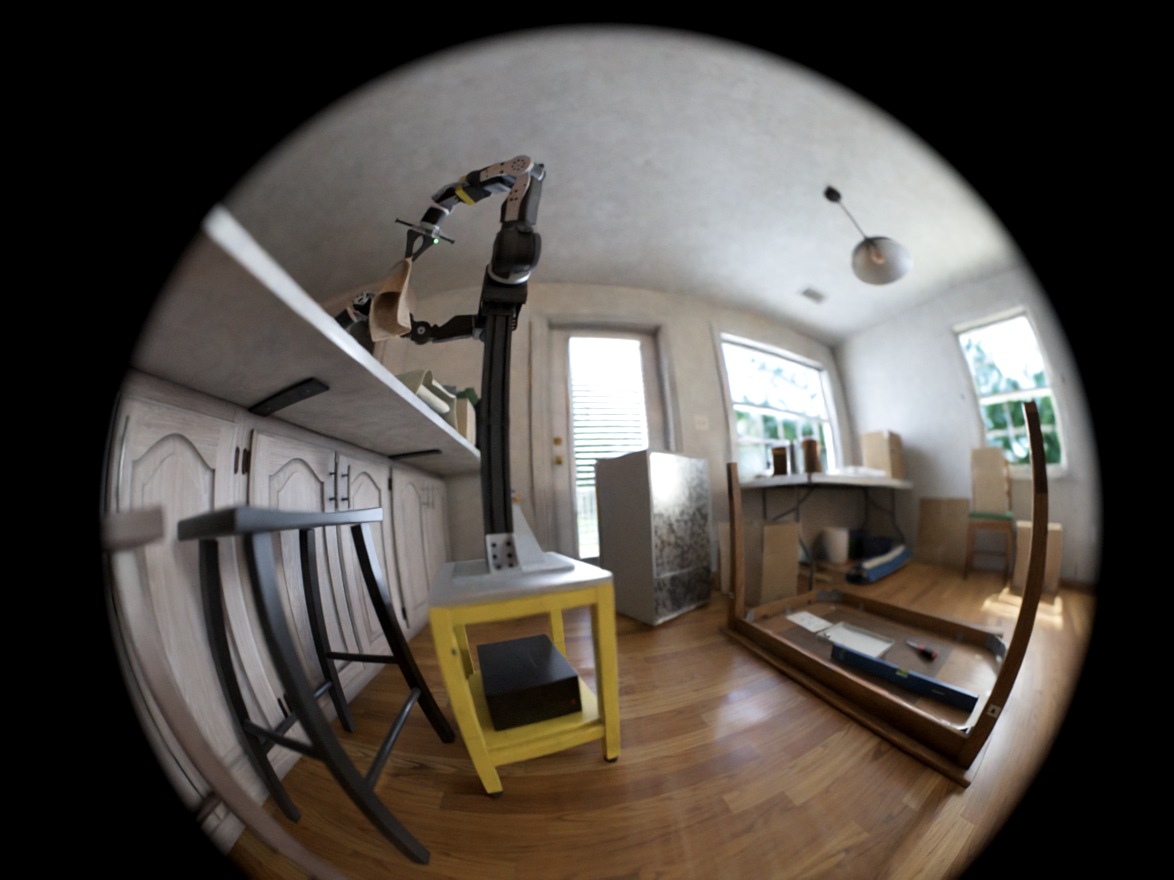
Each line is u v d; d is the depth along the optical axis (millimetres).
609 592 515
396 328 472
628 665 1015
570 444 1981
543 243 1320
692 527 1482
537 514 1845
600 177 789
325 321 217
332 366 312
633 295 1890
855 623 945
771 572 1379
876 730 378
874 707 430
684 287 1842
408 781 395
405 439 841
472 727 403
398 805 315
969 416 892
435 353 1661
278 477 398
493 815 361
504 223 357
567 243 1347
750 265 1433
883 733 353
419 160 391
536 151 559
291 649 204
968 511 1049
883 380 1770
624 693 835
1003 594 481
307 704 193
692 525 1482
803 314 1887
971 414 864
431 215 324
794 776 377
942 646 505
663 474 1351
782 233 1008
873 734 380
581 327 1934
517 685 512
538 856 274
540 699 519
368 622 764
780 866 177
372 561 490
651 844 300
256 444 307
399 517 1082
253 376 202
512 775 486
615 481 1501
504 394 570
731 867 212
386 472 968
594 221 1154
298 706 181
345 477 692
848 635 866
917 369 1320
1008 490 585
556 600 473
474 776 464
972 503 974
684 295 1953
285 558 416
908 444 1659
